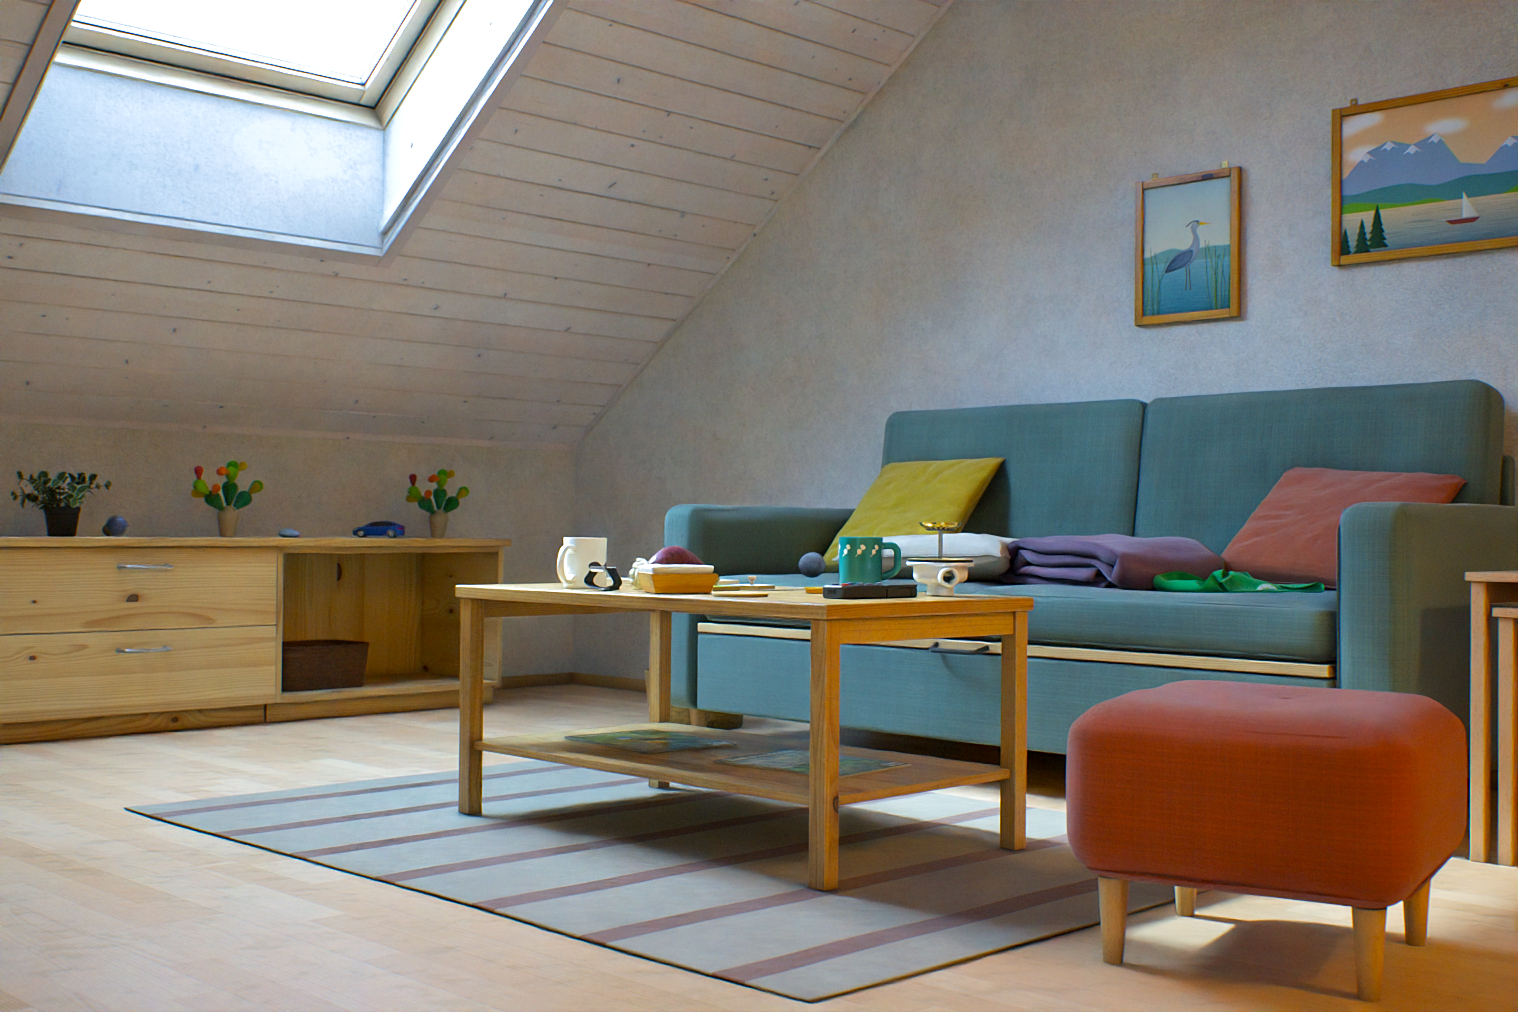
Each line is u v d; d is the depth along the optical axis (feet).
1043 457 14.300
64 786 11.713
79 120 13.465
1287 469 12.712
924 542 12.627
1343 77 13.160
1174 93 14.223
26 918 7.804
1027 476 14.396
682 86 15.334
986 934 7.587
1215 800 6.788
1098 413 13.993
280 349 16.024
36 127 13.223
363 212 15.309
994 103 15.563
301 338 16.020
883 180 16.506
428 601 18.128
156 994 6.567
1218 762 6.786
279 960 7.098
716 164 16.498
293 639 17.129
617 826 10.262
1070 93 14.969
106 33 13.586
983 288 15.613
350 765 12.874
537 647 19.414
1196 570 11.707
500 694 18.428
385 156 15.446
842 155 16.897
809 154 17.003
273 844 9.556
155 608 14.583
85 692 14.145
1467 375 12.434
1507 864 9.383
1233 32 13.842
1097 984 6.848
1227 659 10.564
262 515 16.963
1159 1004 6.566
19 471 14.326
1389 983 6.907
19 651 13.760
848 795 8.632
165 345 15.295
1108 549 11.525
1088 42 14.844
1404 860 6.485
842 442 16.825
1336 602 10.307
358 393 17.133
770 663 13.402
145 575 14.521
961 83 15.841
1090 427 14.018
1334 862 6.548
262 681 15.298
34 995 6.537
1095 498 13.873
